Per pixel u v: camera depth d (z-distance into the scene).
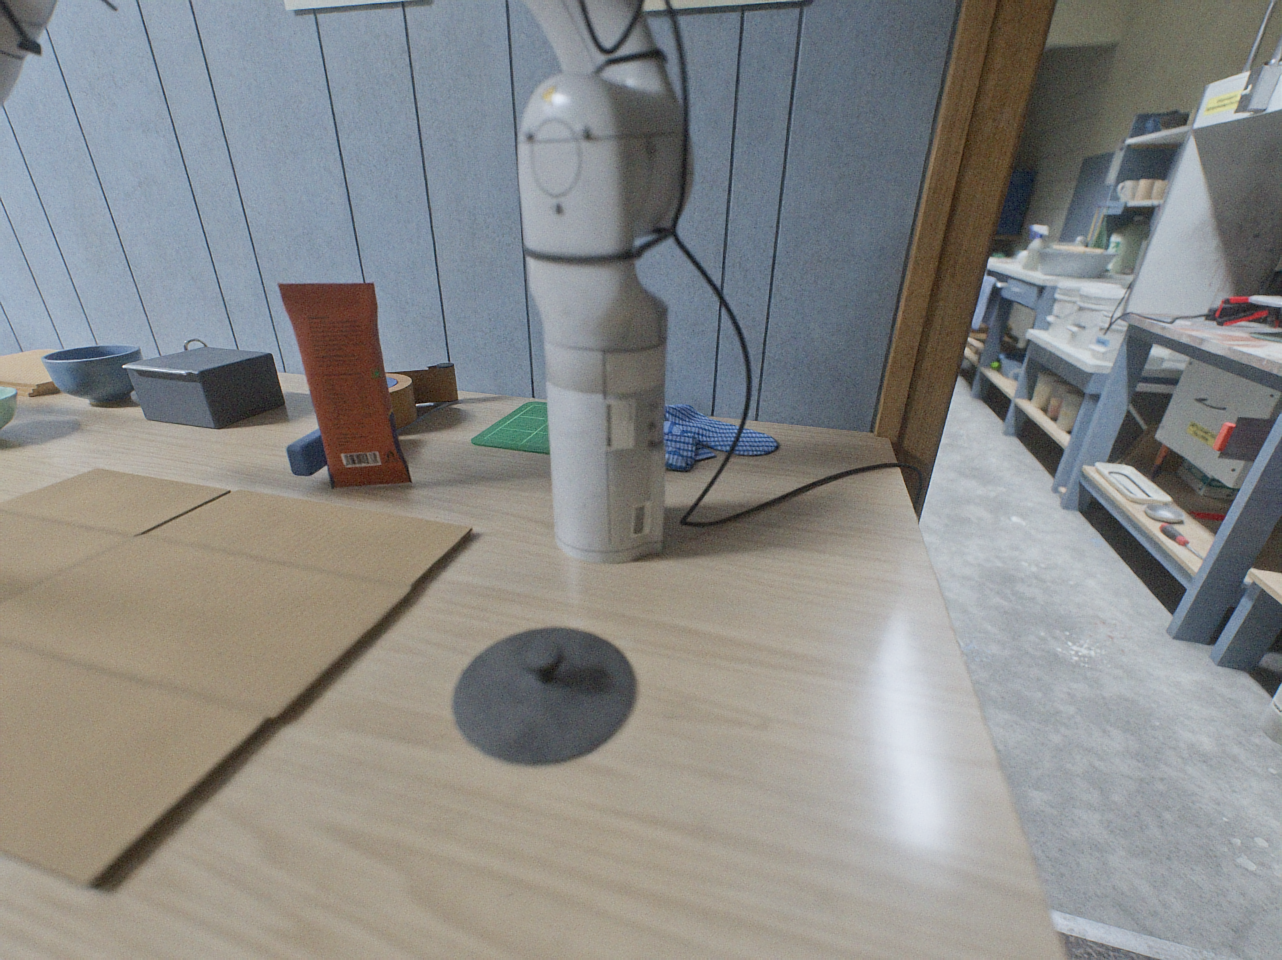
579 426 0.413
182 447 0.665
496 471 0.618
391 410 0.546
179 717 0.307
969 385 4.241
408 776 0.286
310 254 0.865
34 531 0.477
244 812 0.268
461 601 0.413
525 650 0.361
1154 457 2.338
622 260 0.352
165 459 0.633
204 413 0.710
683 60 0.328
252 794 0.276
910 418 0.716
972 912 0.234
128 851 0.247
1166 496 2.053
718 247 0.708
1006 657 1.630
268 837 0.257
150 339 1.023
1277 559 1.734
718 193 0.683
